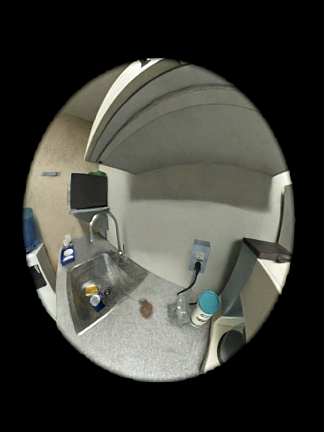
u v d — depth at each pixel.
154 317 0.209
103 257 0.566
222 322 0.106
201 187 0.275
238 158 0.134
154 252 0.453
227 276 0.239
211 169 0.239
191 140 0.149
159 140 0.166
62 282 0.167
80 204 0.451
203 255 0.256
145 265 0.519
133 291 0.321
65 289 0.151
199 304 0.158
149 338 0.128
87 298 0.277
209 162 0.230
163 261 0.427
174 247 0.378
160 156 0.250
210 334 0.098
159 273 0.459
